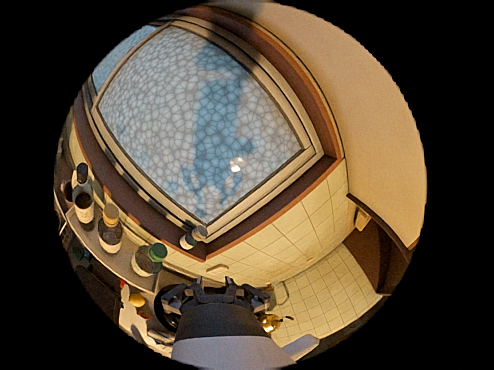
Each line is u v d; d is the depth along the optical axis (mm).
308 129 237
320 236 397
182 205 311
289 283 628
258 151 274
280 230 312
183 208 311
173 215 309
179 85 170
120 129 173
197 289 101
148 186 255
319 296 391
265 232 304
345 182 276
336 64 59
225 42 116
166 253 143
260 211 317
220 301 86
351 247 472
